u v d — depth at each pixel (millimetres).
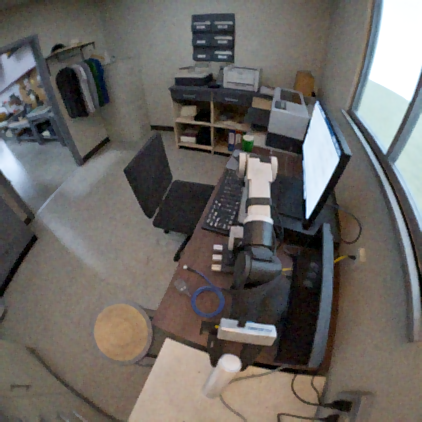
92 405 791
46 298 1307
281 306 624
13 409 244
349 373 355
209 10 1359
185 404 428
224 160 2423
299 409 377
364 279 511
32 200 2147
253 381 472
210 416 398
